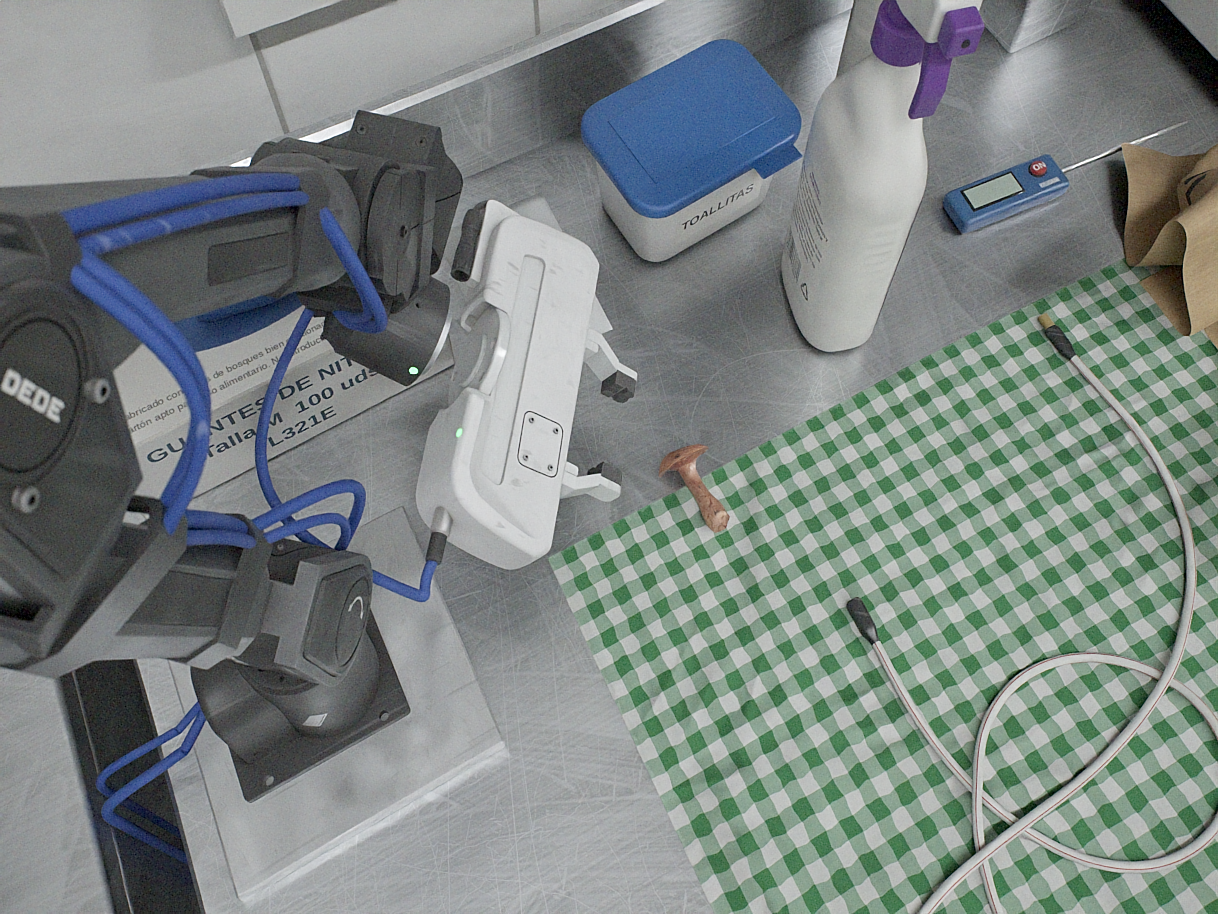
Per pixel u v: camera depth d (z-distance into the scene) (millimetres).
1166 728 644
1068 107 862
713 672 657
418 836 618
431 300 587
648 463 724
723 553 693
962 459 723
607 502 711
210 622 421
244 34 648
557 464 618
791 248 749
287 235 424
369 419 740
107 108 689
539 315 643
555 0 794
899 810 622
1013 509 707
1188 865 611
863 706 648
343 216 473
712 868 608
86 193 345
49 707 653
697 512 706
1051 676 657
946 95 870
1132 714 648
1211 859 613
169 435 654
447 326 599
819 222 682
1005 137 849
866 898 601
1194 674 658
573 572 687
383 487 716
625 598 679
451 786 630
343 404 723
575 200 826
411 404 745
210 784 622
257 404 676
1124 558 691
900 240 666
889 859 610
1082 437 730
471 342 634
